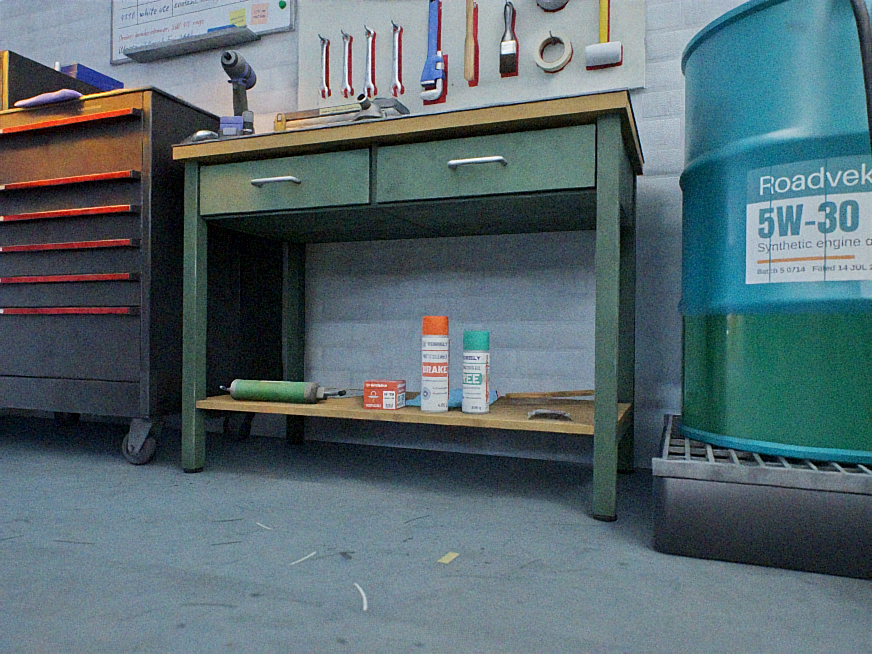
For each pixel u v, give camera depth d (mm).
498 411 1572
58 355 1857
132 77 2615
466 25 1997
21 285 1916
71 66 2340
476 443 2066
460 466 1868
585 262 1939
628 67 1864
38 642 792
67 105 1844
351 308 2236
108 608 890
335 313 2260
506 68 1971
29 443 2166
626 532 1259
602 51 1836
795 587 992
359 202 1556
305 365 2305
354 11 2200
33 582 979
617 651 785
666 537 1133
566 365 1959
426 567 1059
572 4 1925
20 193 1918
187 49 2463
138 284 1745
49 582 980
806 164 1154
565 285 1961
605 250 1333
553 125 1413
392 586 979
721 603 929
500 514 1375
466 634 825
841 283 1126
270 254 2232
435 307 2119
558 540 1206
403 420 1509
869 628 855
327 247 2273
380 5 2163
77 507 1394
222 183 1709
